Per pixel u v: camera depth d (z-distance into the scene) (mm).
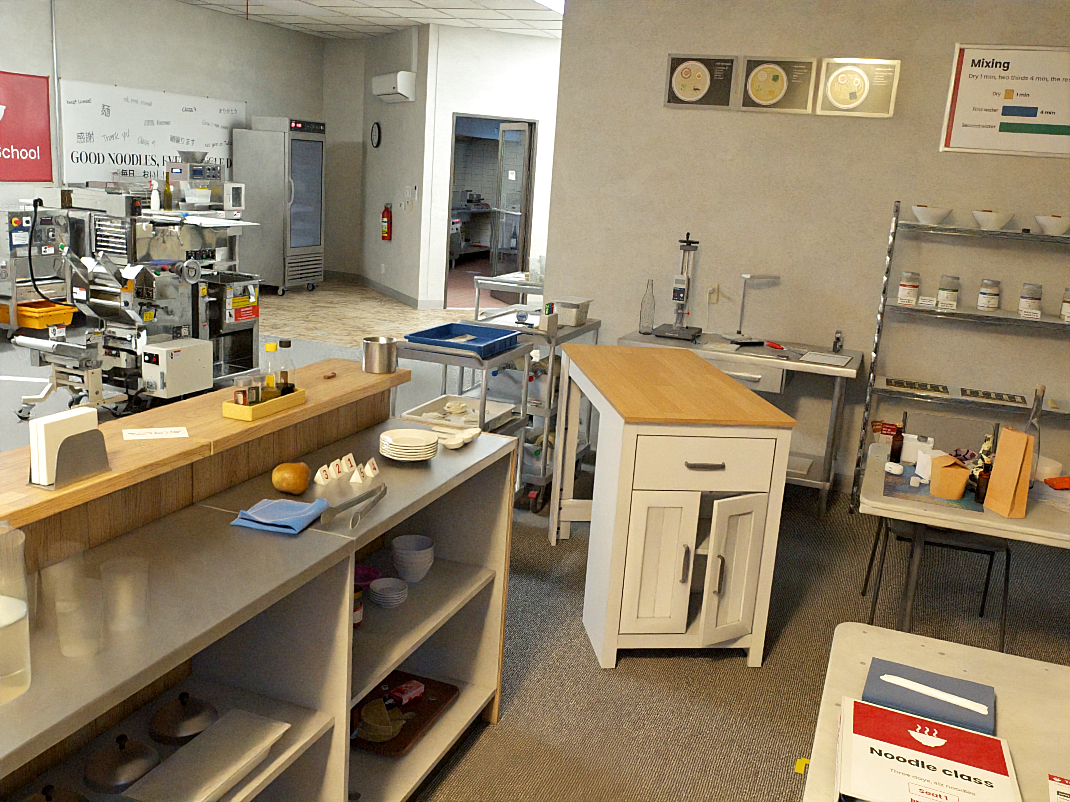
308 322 9642
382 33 11514
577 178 5714
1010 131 4893
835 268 5309
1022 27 4796
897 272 5204
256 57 11243
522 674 3308
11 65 8279
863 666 1959
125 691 1425
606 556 3357
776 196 5346
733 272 5503
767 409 3376
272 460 2392
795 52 5176
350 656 2067
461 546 2918
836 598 4090
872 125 5112
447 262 10968
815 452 5531
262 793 2208
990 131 4924
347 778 2133
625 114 5548
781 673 3437
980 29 4860
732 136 5367
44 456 1725
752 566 3351
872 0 5003
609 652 3364
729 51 5290
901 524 3683
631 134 5557
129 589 1709
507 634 3579
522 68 10776
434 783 2701
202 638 1577
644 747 2938
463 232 16117
